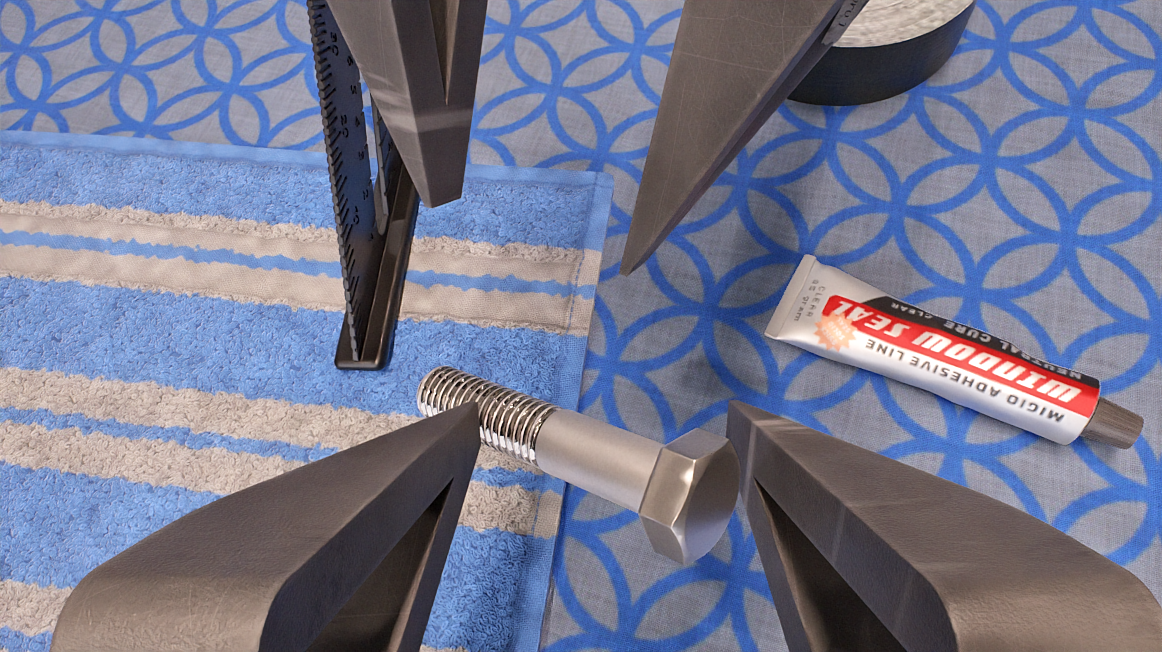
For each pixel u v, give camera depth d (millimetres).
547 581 244
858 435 257
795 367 270
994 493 245
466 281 293
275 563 76
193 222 318
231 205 320
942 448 253
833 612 109
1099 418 234
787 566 115
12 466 280
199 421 280
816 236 291
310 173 323
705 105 100
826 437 117
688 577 244
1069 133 298
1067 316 267
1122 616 68
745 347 275
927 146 302
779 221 295
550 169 311
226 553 78
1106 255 275
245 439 275
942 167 297
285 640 74
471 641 239
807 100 315
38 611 257
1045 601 69
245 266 306
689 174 108
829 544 96
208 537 82
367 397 277
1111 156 292
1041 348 264
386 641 107
